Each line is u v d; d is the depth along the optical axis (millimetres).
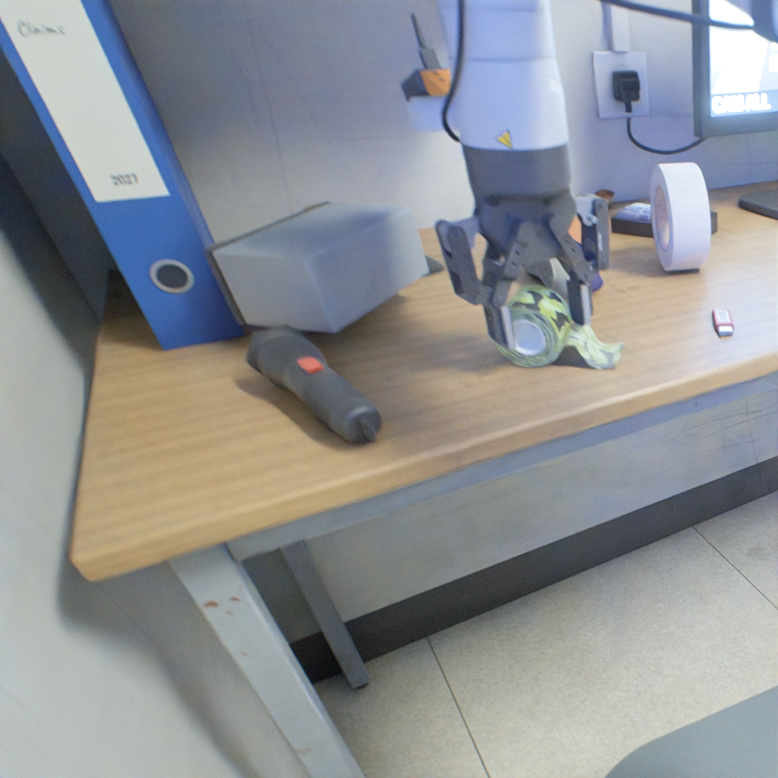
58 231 728
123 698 452
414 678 1204
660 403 563
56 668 384
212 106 750
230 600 466
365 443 475
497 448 495
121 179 523
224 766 591
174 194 545
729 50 838
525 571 1343
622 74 955
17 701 336
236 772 616
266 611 505
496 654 1251
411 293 719
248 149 785
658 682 1205
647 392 550
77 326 690
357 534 1099
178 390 534
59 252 736
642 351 608
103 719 414
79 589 453
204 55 726
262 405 517
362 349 602
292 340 513
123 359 578
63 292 690
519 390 543
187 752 522
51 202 714
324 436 482
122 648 482
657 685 1200
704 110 856
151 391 532
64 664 395
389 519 1119
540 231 519
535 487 1257
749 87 880
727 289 745
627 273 784
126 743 430
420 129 486
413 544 1168
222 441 474
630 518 1439
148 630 545
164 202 544
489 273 524
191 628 657
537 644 1272
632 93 976
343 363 578
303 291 547
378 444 474
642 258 831
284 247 548
